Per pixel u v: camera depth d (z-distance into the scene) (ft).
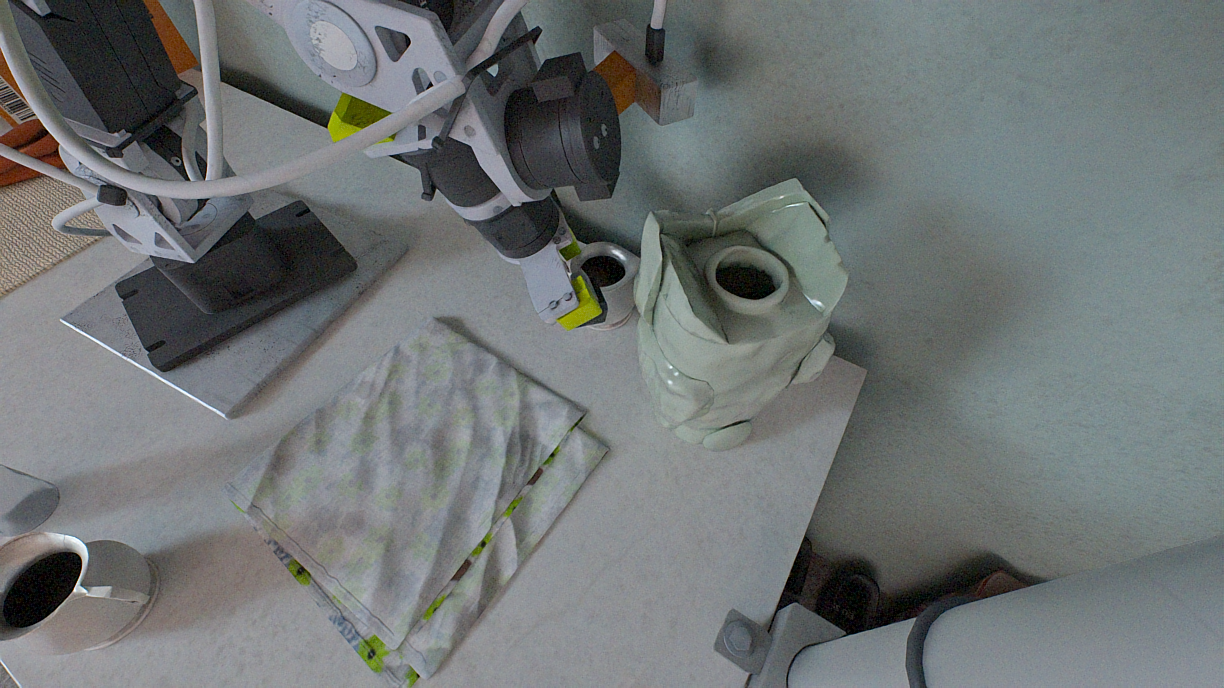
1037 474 1.585
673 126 1.409
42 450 1.288
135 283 1.543
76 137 0.639
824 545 2.763
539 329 1.515
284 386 1.399
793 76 1.146
